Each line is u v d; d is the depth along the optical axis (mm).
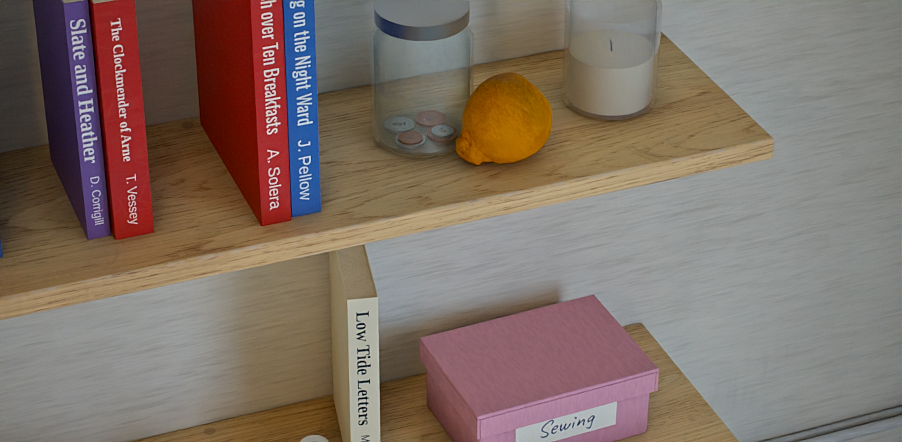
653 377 1853
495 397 1813
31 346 1786
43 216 1596
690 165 1686
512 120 1626
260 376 1897
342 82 1770
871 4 1948
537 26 1817
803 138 2001
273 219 1587
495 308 1962
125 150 1532
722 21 1891
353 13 1739
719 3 1880
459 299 1940
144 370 1844
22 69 1650
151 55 1687
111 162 1533
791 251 2071
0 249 1544
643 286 2020
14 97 1660
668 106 1750
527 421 1816
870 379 2211
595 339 1887
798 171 2020
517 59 1819
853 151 2034
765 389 2158
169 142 1693
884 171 2064
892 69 1999
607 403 1846
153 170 1655
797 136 1997
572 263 1970
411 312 1926
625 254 1990
